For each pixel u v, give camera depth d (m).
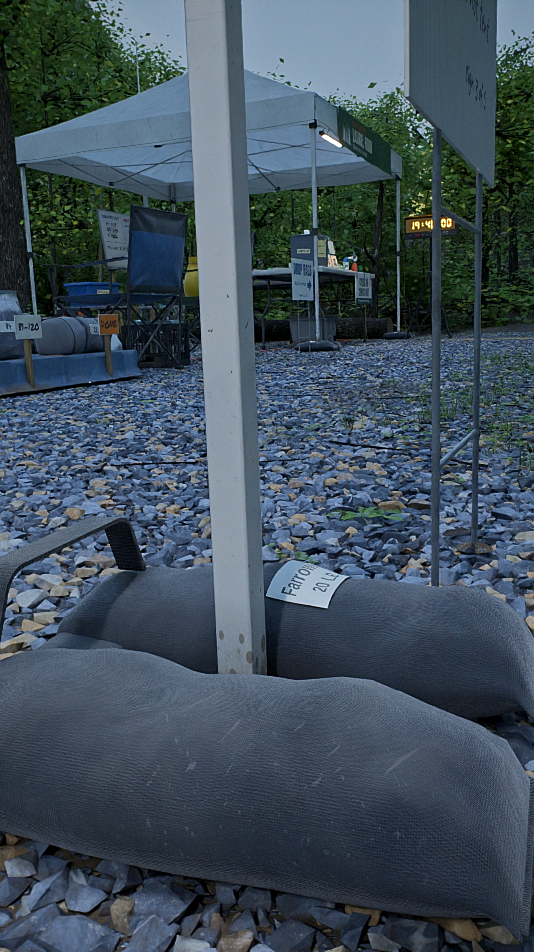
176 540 1.042
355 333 10.334
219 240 0.454
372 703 0.394
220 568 0.494
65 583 0.883
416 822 0.337
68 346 3.842
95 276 16.252
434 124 0.631
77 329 3.878
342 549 0.960
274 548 0.994
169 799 0.371
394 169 8.987
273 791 0.356
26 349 3.431
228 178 0.445
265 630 0.549
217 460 0.481
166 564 0.954
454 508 1.175
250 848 0.356
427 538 1.006
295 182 9.856
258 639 0.507
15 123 47.865
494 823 0.349
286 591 0.566
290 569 0.592
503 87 12.957
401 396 2.593
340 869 0.341
